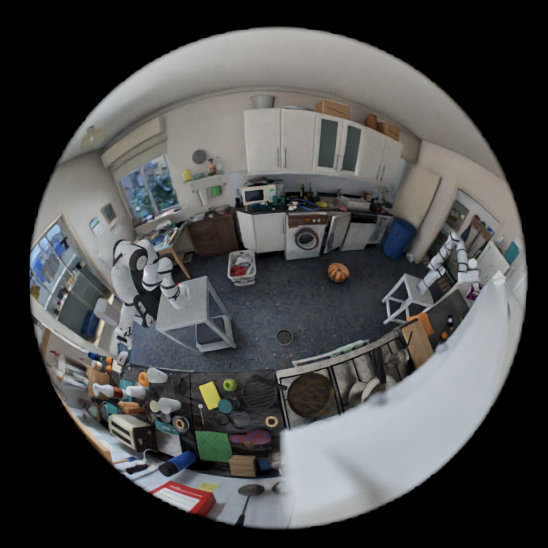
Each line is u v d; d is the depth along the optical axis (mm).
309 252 2433
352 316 1809
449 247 719
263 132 1198
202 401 535
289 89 851
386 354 718
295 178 2044
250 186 1780
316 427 94
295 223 1941
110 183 1012
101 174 734
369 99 708
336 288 2118
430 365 102
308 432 86
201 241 2263
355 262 2488
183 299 947
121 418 223
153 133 826
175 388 523
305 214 1882
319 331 1701
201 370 1355
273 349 1570
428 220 1918
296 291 2095
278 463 271
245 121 1044
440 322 735
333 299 1995
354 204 2050
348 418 92
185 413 467
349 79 421
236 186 1993
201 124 1089
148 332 1573
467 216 1285
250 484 167
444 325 707
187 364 1378
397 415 56
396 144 1212
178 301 912
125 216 1544
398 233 2174
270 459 301
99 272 1139
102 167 689
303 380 640
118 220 1437
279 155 1471
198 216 2032
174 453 255
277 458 301
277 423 480
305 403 557
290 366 1438
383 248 2699
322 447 53
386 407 77
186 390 560
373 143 1289
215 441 385
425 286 1100
